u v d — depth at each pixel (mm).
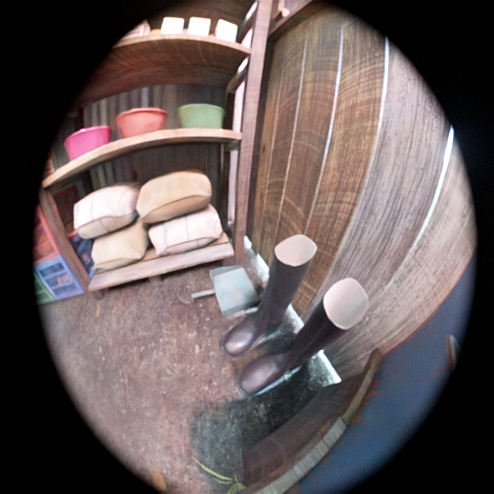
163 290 540
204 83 420
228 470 112
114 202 322
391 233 171
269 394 311
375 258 213
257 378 313
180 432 167
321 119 250
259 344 447
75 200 252
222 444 173
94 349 196
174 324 437
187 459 109
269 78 355
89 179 301
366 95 119
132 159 467
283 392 317
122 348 276
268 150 506
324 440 73
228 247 733
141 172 551
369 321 229
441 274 69
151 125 300
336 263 320
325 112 230
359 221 240
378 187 179
